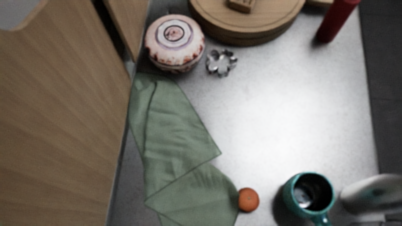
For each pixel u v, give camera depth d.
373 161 0.699
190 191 0.679
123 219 0.662
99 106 0.486
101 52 0.477
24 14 0.350
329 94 0.763
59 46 0.352
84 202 0.459
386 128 1.645
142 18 0.703
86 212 0.470
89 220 0.483
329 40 0.806
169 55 0.701
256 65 0.798
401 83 1.743
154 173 0.690
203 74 0.791
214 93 0.770
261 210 0.664
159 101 0.752
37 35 0.309
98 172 0.505
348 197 0.624
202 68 0.798
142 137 0.729
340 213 0.659
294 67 0.794
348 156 0.704
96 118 0.478
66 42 0.367
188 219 0.658
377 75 1.765
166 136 0.713
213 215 0.660
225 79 0.784
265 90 0.771
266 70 0.792
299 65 0.796
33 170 0.320
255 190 0.659
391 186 0.494
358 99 0.757
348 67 0.791
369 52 1.823
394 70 1.775
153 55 0.713
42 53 0.320
